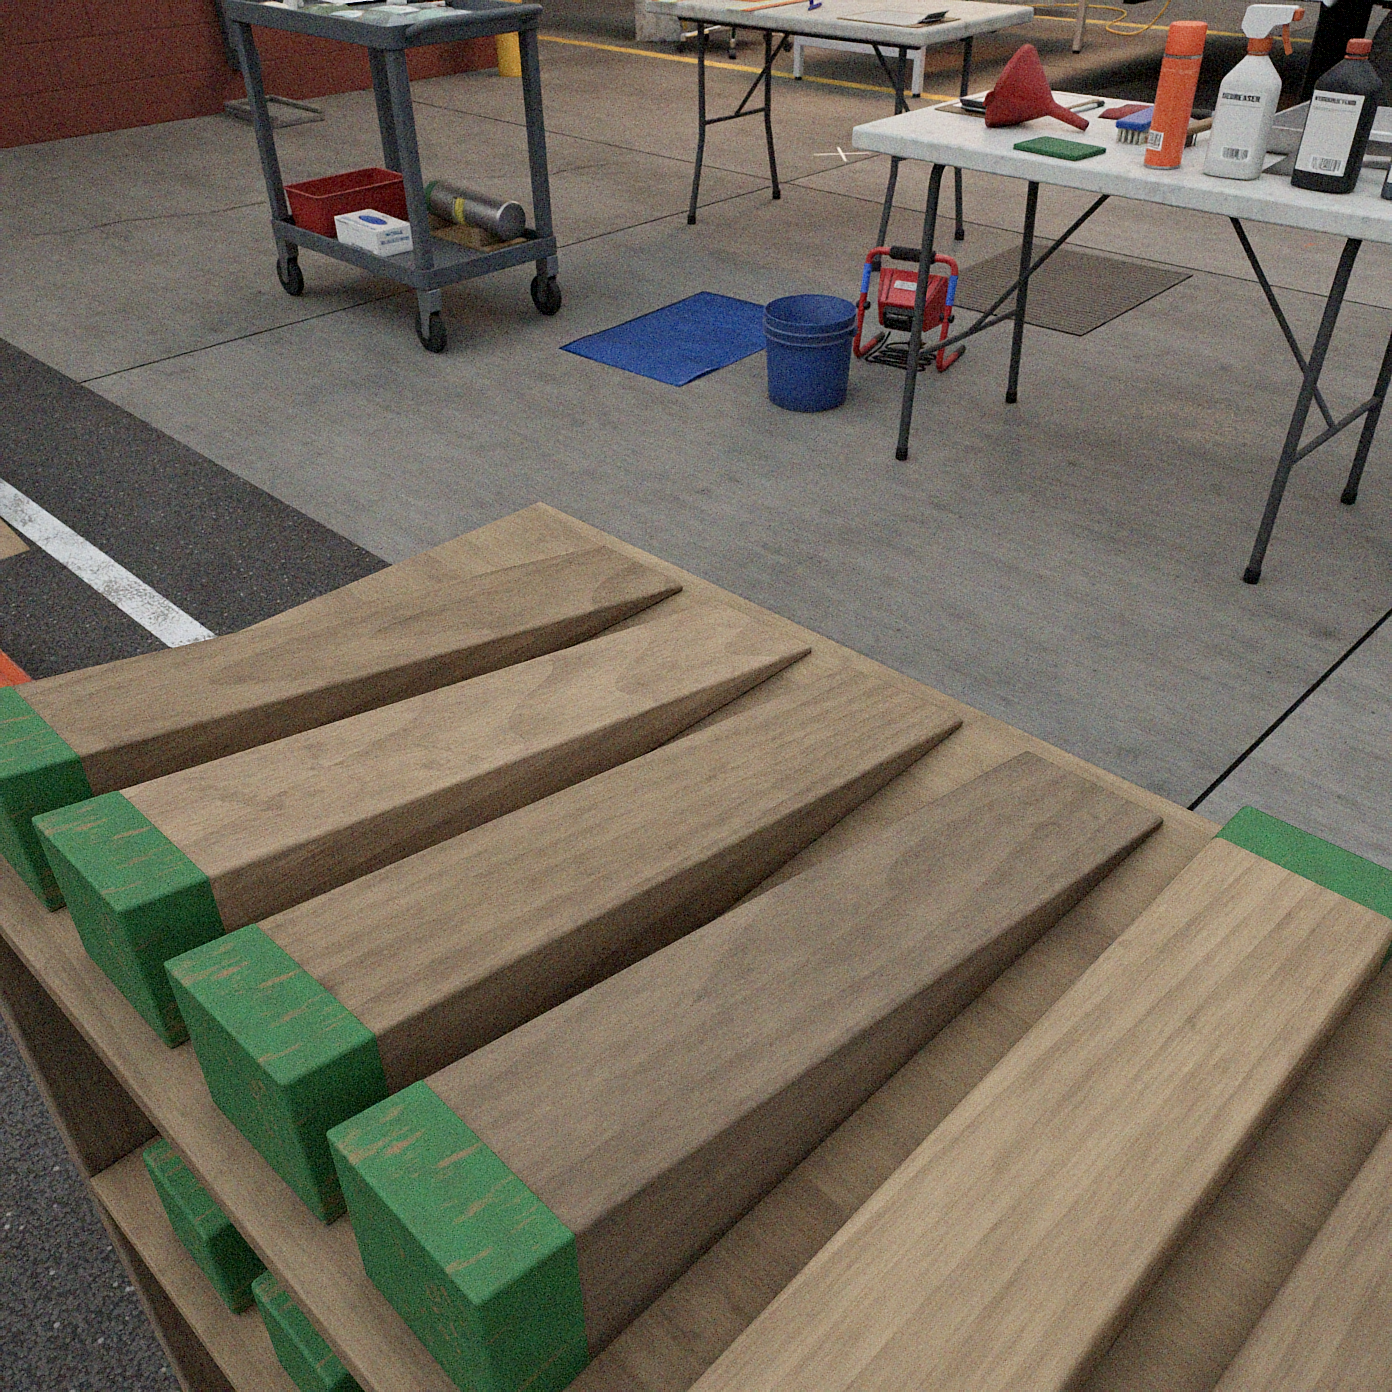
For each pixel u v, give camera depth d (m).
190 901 0.562
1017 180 5.280
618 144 5.948
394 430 3.295
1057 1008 0.552
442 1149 0.445
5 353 3.787
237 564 2.726
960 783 0.737
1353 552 2.692
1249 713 2.232
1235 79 2.238
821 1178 0.529
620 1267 0.454
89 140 6.127
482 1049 0.490
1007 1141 0.498
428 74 7.376
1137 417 3.287
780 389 3.343
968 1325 0.439
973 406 3.365
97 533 2.851
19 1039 0.846
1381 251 4.386
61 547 2.798
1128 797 0.725
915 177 5.354
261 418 3.370
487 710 0.723
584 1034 0.503
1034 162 2.485
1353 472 2.828
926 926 0.590
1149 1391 0.458
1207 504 2.883
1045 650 2.406
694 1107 0.476
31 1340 1.359
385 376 3.605
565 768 0.713
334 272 4.402
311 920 0.546
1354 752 2.139
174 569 2.712
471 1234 0.416
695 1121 0.470
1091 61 7.470
